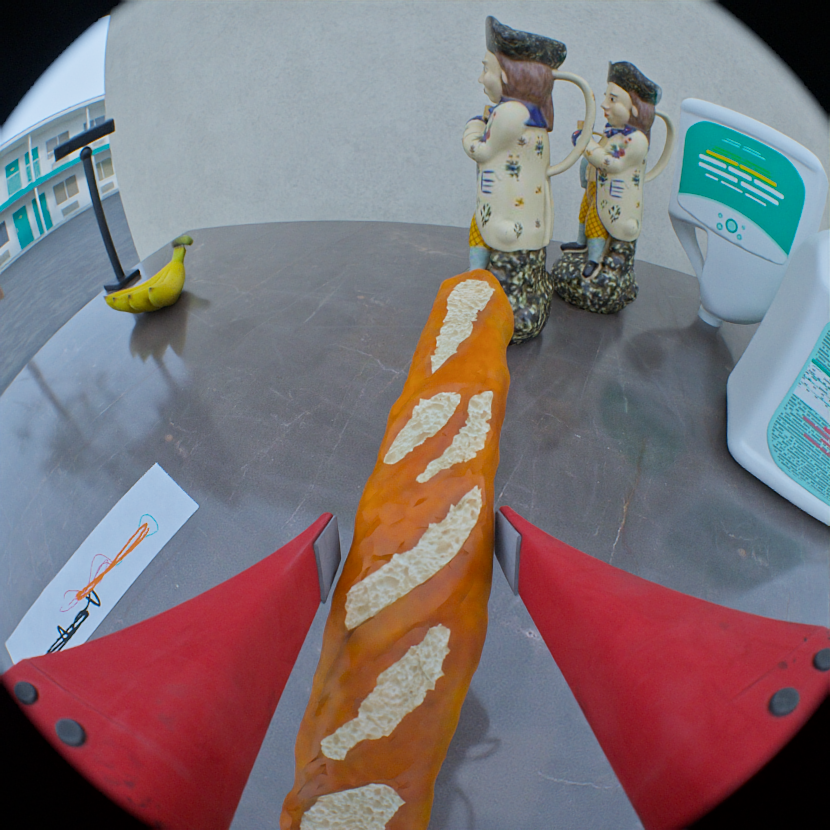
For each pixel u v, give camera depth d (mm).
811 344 153
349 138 689
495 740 132
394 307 402
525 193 253
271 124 675
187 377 324
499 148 233
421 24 465
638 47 382
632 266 363
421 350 137
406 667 70
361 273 464
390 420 121
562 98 532
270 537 216
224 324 389
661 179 586
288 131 688
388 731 60
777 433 197
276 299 423
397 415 118
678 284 492
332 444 269
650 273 509
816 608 132
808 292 148
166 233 946
